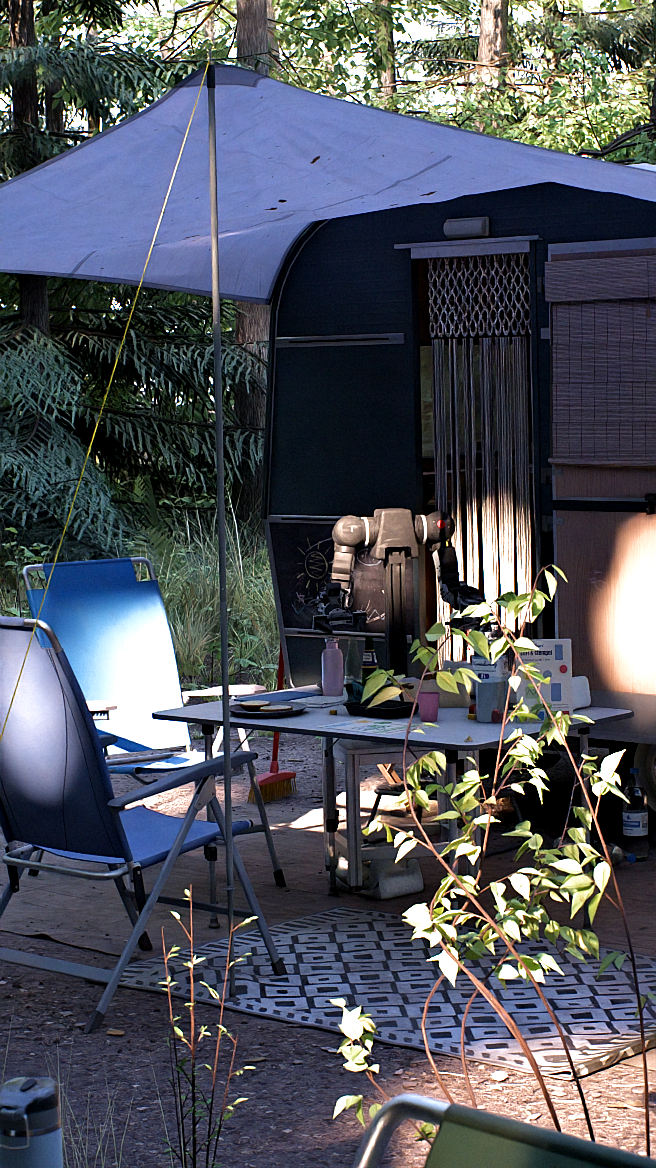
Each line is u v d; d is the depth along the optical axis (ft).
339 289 31.795
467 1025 21.967
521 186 29.896
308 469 32.362
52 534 56.504
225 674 22.847
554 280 29.320
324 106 23.075
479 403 47.135
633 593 29.044
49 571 29.223
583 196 29.350
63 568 29.334
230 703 26.594
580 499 29.447
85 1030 22.198
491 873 28.565
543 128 72.863
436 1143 7.229
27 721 22.705
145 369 61.960
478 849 15.227
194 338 64.136
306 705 25.736
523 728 24.236
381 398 31.506
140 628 29.580
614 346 28.884
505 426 30.603
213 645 45.634
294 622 32.725
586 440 29.221
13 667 22.504
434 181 26.490
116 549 56.644
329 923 26.148
